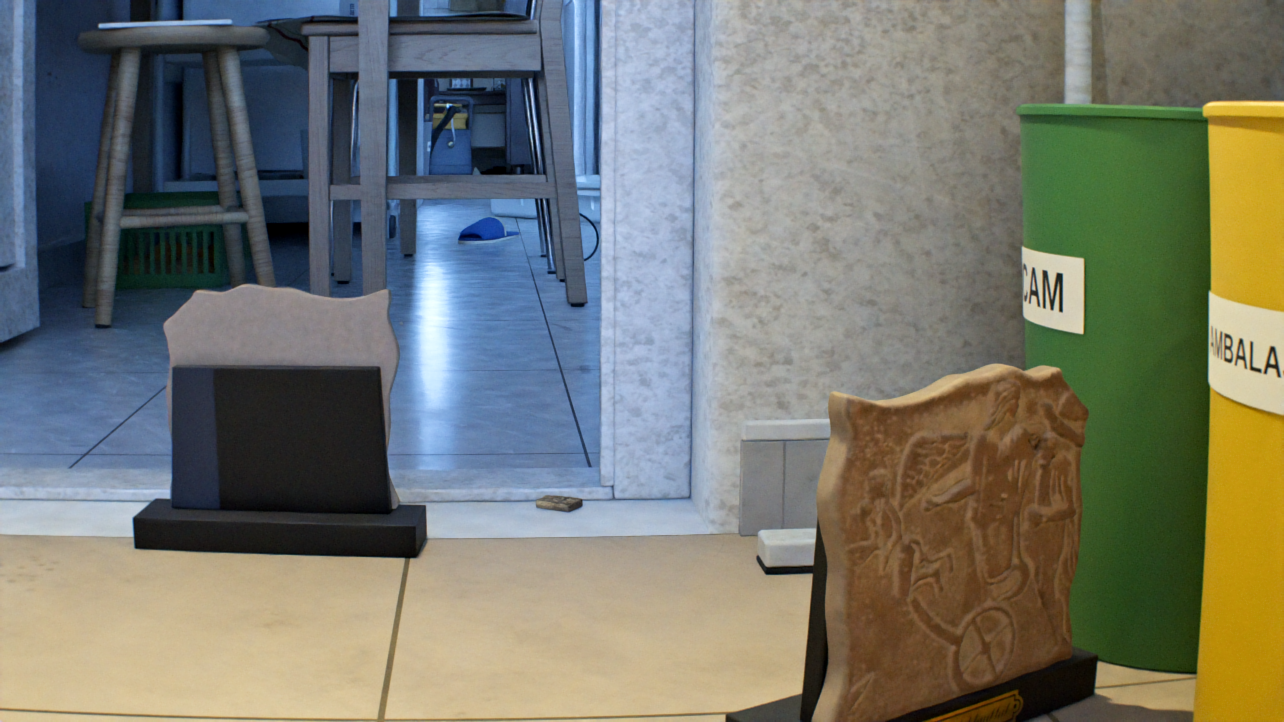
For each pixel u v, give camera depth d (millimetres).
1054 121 764
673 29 1097
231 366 997
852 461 612
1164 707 706
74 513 1070
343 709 717
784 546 950
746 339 1032
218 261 2624
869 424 616
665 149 1109
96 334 2027
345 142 2643
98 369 1728
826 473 617
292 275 2843
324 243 2300
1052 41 1022
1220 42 1033
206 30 2092
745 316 1030
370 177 2244
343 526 980
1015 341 1050
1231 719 577
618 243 1116
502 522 1078
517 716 715
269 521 981
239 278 2422
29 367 1737
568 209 2328
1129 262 733
